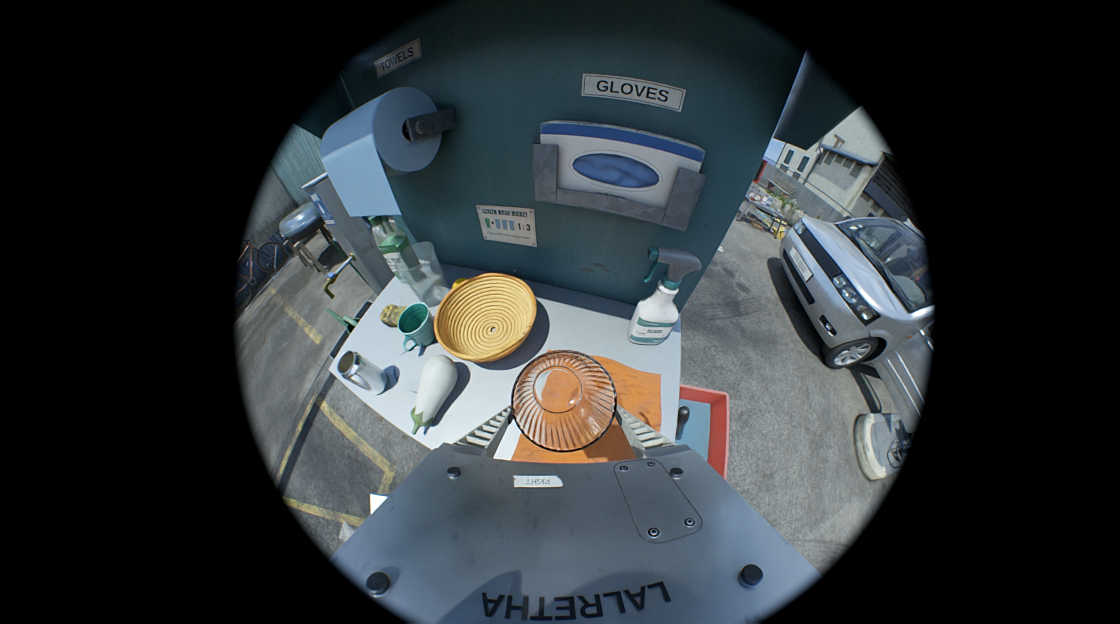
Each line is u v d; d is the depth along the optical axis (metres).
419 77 0.185
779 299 2.087
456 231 0.503
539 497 0.063
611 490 0.068
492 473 0.073
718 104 0.180
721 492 0.058
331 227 0.514
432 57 0.159
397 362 0.419
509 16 0.120
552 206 0.401
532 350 0.479
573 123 0.215
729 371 1.490
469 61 0.175
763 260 2.570
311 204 1.335
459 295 0.471
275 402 0.783
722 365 1.519
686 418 0.419
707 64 0.140
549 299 0.566
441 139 0.297
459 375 0.426
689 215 0.268
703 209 0.324
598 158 0.249
